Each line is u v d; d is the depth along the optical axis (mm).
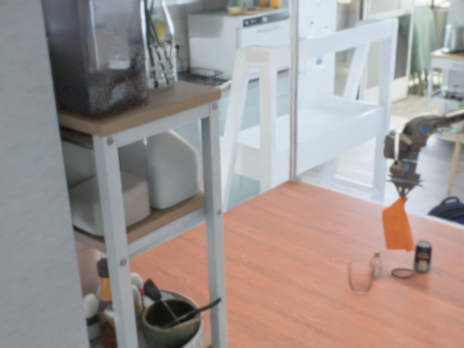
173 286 2036
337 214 2511
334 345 1726
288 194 2713
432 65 5223
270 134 2984
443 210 3354
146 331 931
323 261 2161
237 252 2239
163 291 1056
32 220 710
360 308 1889
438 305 1892
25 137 678
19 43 647
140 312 1003
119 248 762
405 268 2086
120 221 753
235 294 1981
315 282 2035
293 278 2062
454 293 1951
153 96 808
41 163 702
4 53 637
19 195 689
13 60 647
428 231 2350
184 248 2278
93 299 962
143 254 2244
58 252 750
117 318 805
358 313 1865
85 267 994
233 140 3186
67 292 775
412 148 1875
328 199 2652
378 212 2518
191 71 4386
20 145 676
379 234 2338
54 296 761
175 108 778
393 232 1965
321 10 4599
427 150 5432
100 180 732
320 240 2307
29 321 740
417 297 1936
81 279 998
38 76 674
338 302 1923
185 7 4318
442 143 5594
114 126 708
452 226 2383
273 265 2145
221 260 934
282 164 3135
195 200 888
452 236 2307
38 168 701
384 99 3803
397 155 1895
